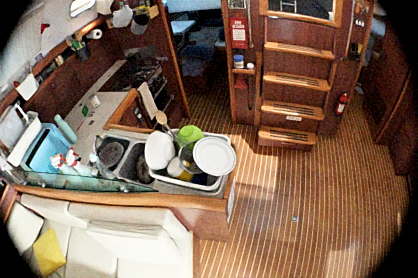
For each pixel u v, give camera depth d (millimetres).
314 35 1269
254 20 1384
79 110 1548
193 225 1173
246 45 1560
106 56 1907
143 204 907
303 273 1187
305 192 1682
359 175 1637
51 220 1314
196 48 2516
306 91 1567
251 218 1626
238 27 1446
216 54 3030
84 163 1124
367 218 1313
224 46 2895
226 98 2722
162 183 941
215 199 835
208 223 1076
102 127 1326
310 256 1273
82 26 1512
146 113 1795
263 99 1710
